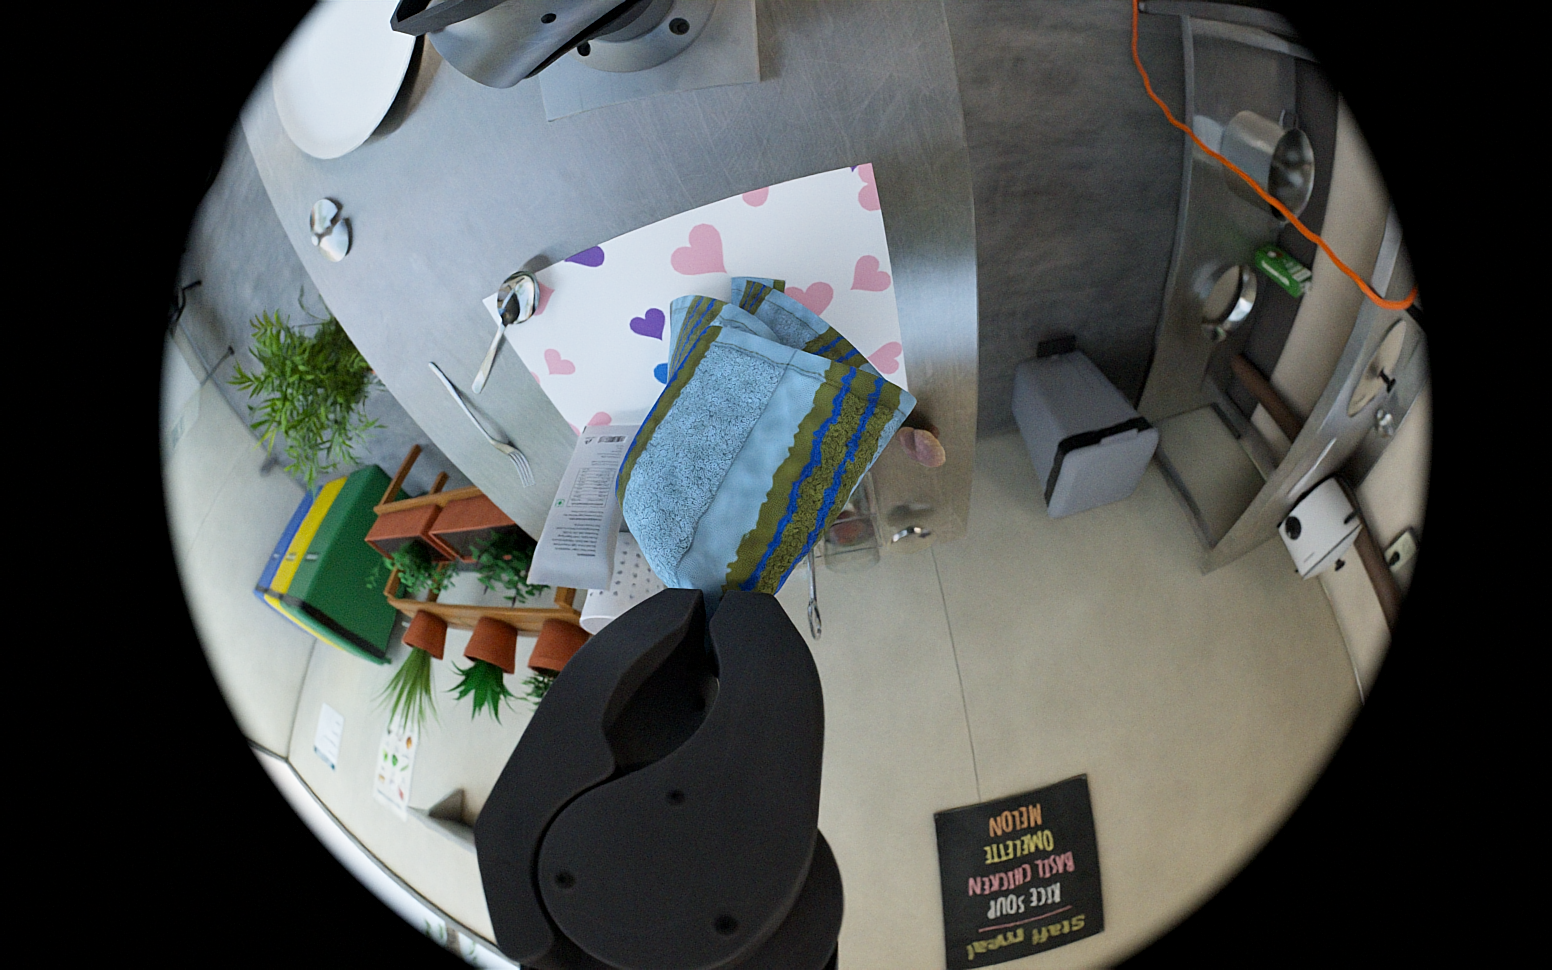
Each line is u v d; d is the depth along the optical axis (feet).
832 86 0.769
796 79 0.757
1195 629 2.678
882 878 2.128
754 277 1.091
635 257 1.032
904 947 1.571
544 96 0.675
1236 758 1.626
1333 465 1.792
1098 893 1.381
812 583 1.473
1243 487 3.342
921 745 2.935
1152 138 2.525
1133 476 3.400
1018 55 2.258
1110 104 2.399
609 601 1.633
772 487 0.564
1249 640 2.297
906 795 2.643
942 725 3.012
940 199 0.955
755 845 0.165
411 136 0.689
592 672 0.291
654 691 0.340
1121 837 1.700
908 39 0.685
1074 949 1.045
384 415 4.484
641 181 0.900
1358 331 0.967
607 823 0.167
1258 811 1.096
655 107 0.780
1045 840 1.952
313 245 0.797
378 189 0.759
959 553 4.150
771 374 0.649
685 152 0.862
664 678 0.355
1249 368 3.199
